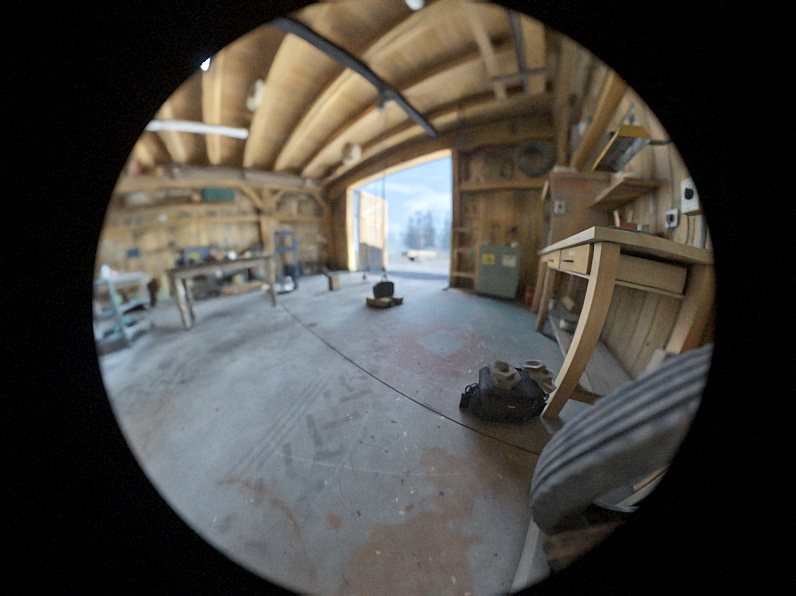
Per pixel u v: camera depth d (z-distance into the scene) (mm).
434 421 647
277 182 3595
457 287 3584
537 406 498
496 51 687
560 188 1020
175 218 2018
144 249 1493
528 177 2213
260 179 3140
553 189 1064
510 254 2339
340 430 582
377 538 217
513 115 1833
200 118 911
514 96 1303
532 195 2279
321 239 6005
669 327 270
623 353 578
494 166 2511
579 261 516
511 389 544
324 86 1374
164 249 1898
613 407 125
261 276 4211
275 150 2731
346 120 2307
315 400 725
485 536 199
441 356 1155
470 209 3073
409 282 4098
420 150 3118
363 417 662
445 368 1023
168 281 2054
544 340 1271
